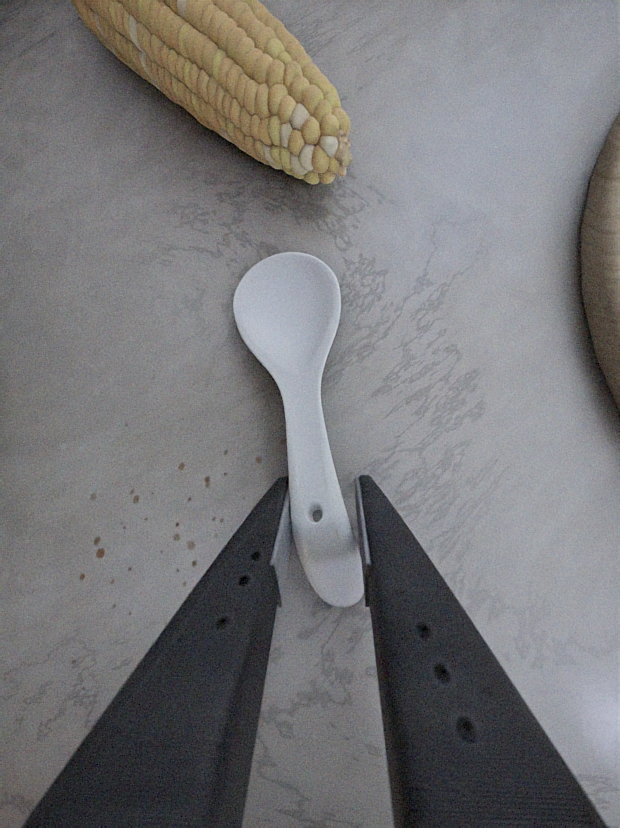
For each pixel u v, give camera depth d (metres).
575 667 0.094
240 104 0.105
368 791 0.096
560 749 0.092
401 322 0.118
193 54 0.104
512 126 0.124
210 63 0.103
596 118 0.120
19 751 0.113
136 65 0.128
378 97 0.135
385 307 0.120
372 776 0.097
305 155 0.106
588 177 0.117
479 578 0.101
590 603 0.096
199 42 0.101
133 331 0.133
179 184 0.142
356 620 0.104
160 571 0.116
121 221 0.143
